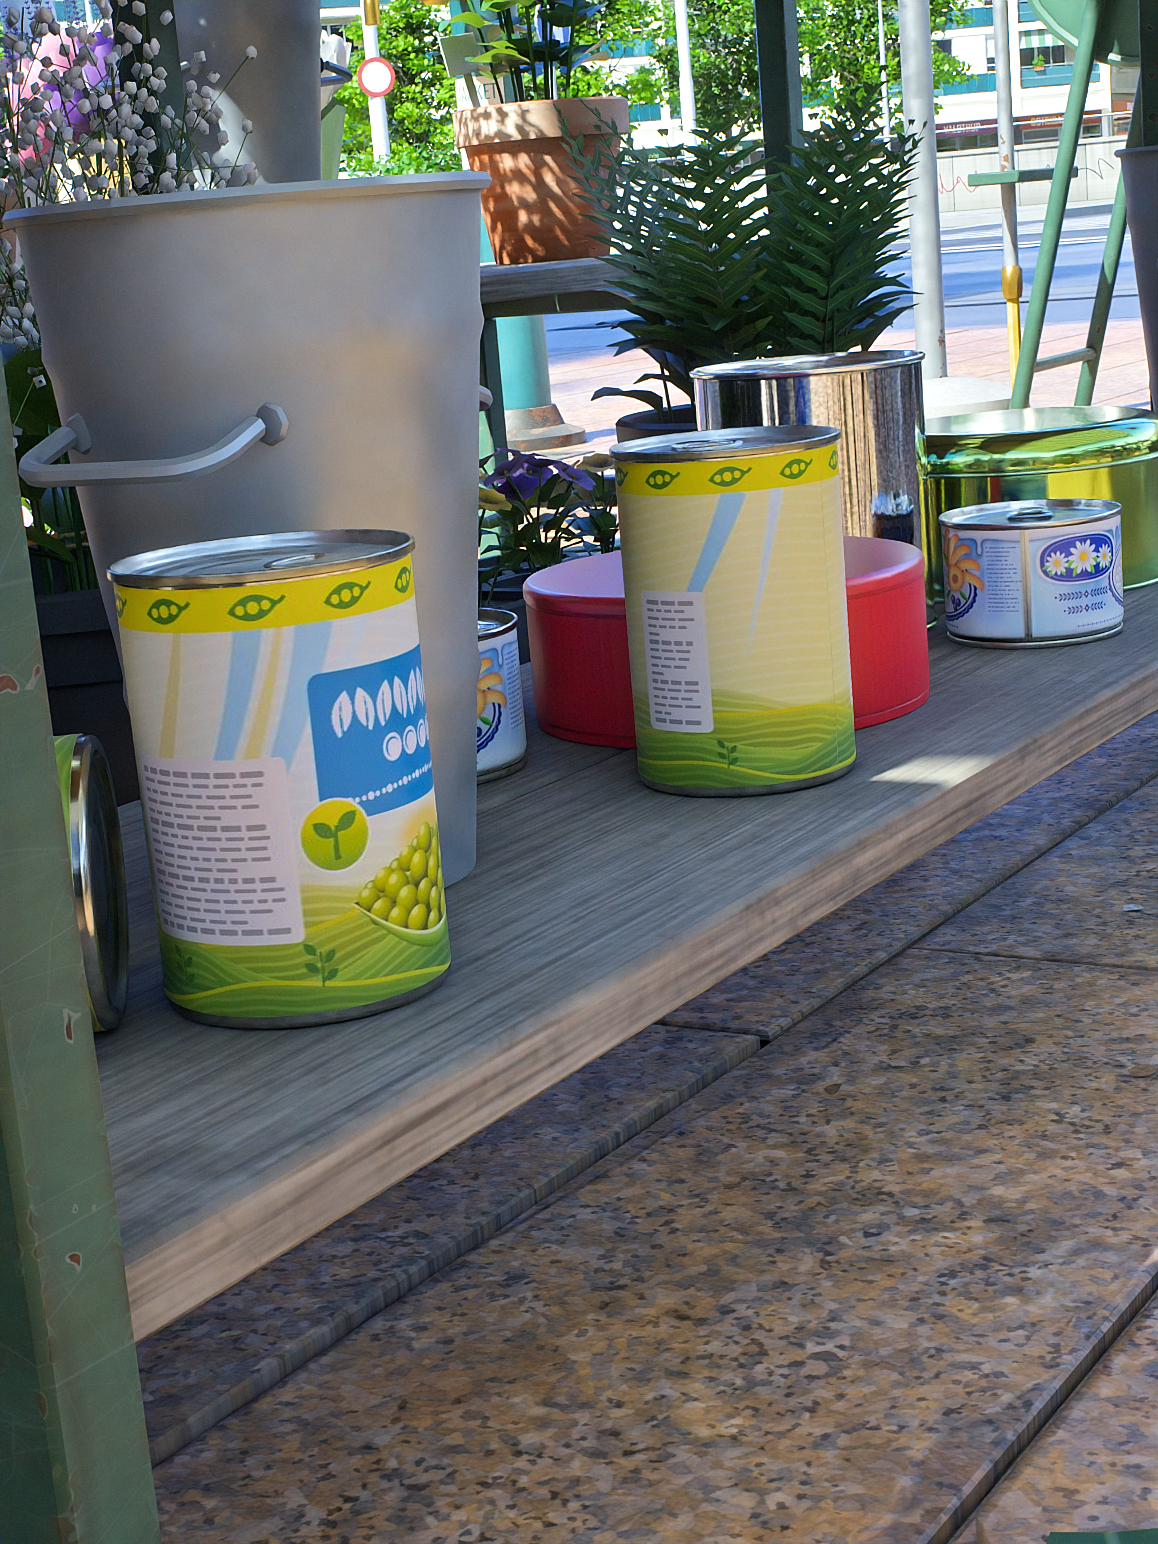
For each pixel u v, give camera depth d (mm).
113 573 589
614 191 1602
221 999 598
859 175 1526
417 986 608
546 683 908
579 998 605
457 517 691
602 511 1893
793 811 769
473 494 703
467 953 647
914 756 830
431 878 612
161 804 595
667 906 675
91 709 991
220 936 593
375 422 660
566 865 727
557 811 796
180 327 642
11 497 423
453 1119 560
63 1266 443
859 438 1027
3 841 425
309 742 581
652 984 634
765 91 1866
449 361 676
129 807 856
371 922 595
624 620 868
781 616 780
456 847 715
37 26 973
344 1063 568
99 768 619
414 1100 547
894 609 884
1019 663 977
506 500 1832
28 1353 441
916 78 3152
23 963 431
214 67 1519
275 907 588
